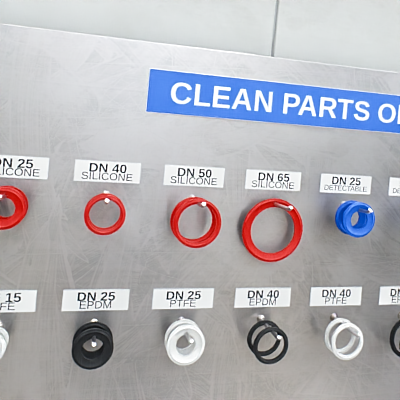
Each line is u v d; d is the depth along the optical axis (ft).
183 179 1.941
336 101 2.111
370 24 2.235
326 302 2.115
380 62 2.252
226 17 2.056
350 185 2.136
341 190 2.125
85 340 1.732
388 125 2.180
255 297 2.029
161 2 1.983
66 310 1.833
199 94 1.952
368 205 2.014
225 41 2.057
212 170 1.971
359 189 2.148
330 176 2.110
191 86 1.943
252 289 2.025
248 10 2.081
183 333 1.833
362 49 2.227
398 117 2.193
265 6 2.101
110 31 1.932
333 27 2.187
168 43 1.994
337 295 2.129
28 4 1.851
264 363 1.903
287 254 2.016
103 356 1.749
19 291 1.788
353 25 2.213
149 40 1.973
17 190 1.721
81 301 1.846
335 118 2.111
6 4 1.831
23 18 1.848
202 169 1.960
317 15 2.165
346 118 2.125
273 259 2.001
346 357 1.999
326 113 2.100
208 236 1.904
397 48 2.275
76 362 1.725
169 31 1.994
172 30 1.997
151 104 1.902
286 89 2.049
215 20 2.044
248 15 2.081
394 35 2.269
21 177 1.783
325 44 2.178
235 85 1.990
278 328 1.916
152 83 1.902
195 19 2.021
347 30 2.205
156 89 1.906
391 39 2.265
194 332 1.844
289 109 2.054
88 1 1.908
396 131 2.192
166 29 1.990
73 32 1.896
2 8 1.828
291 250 2.021
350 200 2.070
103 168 1.859
